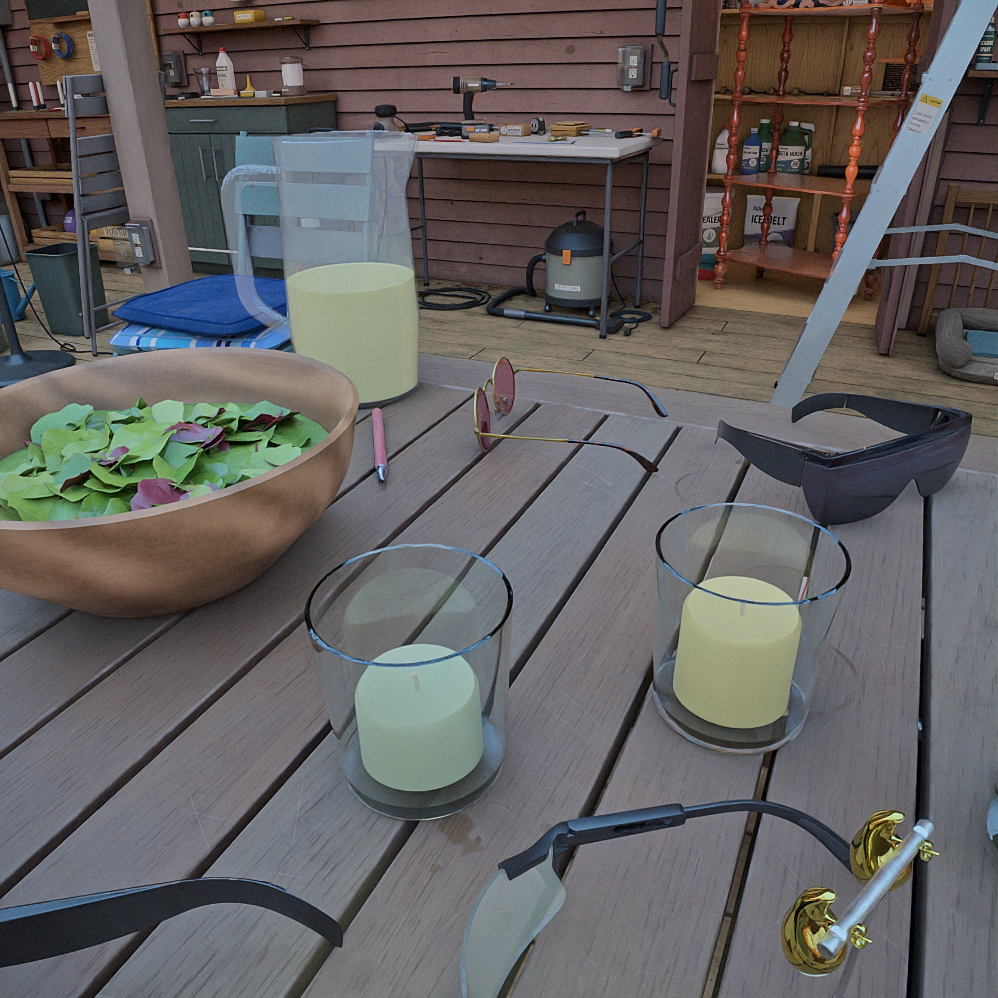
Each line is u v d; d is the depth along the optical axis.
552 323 3.503
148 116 2.817
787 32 3.633
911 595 0.476
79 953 0.289
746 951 0.287
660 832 0.334
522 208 3.893
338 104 4.061
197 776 0.365
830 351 3.126
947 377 2.860
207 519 0.392
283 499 0.421
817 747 0.373
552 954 0.288
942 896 0.302
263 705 0.406
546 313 3.509
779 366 2.981
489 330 3.430
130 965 0.285
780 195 4.535
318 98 3.912
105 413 0.562
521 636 0.451
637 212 3.666
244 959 0.288
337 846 0.331
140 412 0.541
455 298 3.900
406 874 0.318
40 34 4.638
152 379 0.588
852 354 3.092
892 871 0.208
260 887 0.279
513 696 0.408
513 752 0.375
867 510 0.546
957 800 0.342
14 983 0.279
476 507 0.581
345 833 0.336
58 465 0.482
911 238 2.844
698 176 3.330
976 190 2.973
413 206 4.137
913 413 0.622
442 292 4.005
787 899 0.305
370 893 0.324
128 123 2.799
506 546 0.533
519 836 0.333
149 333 1.534
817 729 0.383
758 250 3.986
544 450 0.662
